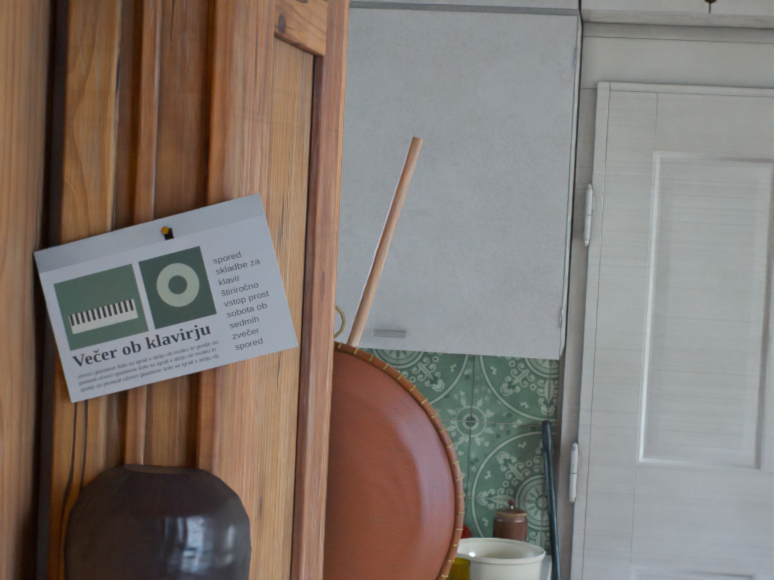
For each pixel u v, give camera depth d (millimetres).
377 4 4090
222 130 1053
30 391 1079
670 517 4337
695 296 4303
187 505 1023
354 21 4079
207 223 1051
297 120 1316
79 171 1064
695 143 4278
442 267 4083
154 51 1058
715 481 4317
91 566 1015
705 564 4332
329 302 1455
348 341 1525
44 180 1083
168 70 1064
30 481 1089
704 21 4156
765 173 4266
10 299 1033
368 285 1519
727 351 4299
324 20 1353
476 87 4050
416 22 4060
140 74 1060
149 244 1057
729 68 4273
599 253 4325
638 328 4322
